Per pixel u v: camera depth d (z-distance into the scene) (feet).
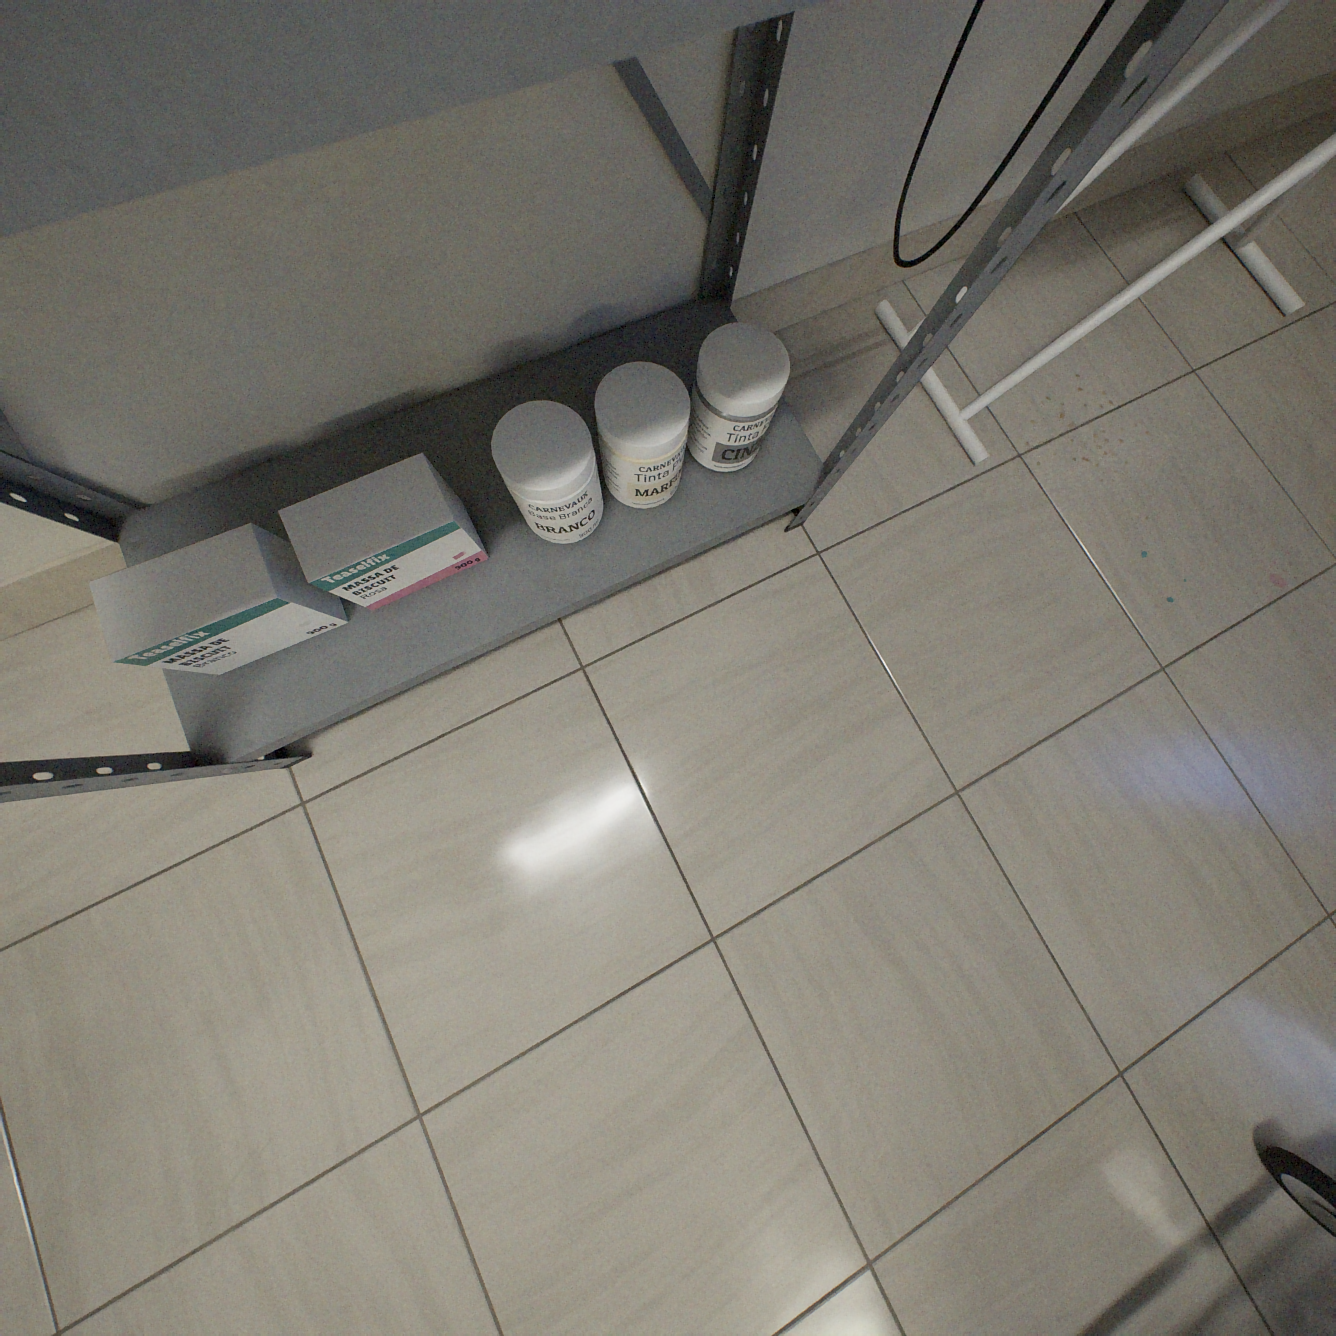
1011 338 2.536
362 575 1.417
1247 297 2.702
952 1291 1.717
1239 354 2.620
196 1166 1.639
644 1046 1.798
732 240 1.766
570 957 1.838
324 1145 1.675
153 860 1.805
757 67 1.312
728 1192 1.728
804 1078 1.814
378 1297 1.606
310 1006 1.751
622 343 1.914
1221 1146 1.867
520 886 1.873
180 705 1.546
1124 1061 1.902
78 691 1.900
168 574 1.301
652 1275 1.667
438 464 1.763
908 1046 1.858
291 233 1.196
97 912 1.761
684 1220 1.704
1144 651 2.245
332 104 0.339
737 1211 1.719
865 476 2.321
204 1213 1.616
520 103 1.175
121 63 0.284
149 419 1.439
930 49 1.526
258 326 1.350
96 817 1.819
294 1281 1.599
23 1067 1.659
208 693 1.559
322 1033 1.737
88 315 1.158
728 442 1.630
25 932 1.734
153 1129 1.650
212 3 0.280
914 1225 1.749
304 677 1.589
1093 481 2.401
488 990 1.798
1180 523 2.389
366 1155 1.678
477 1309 1.617
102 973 1.727
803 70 1.407
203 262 1.168
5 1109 1.633
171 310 1.224
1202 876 2.061
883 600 2.205
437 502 1.391
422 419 1.793
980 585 2.252
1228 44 1.570
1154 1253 1.782
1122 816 2.087
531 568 1.712
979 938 1.952
